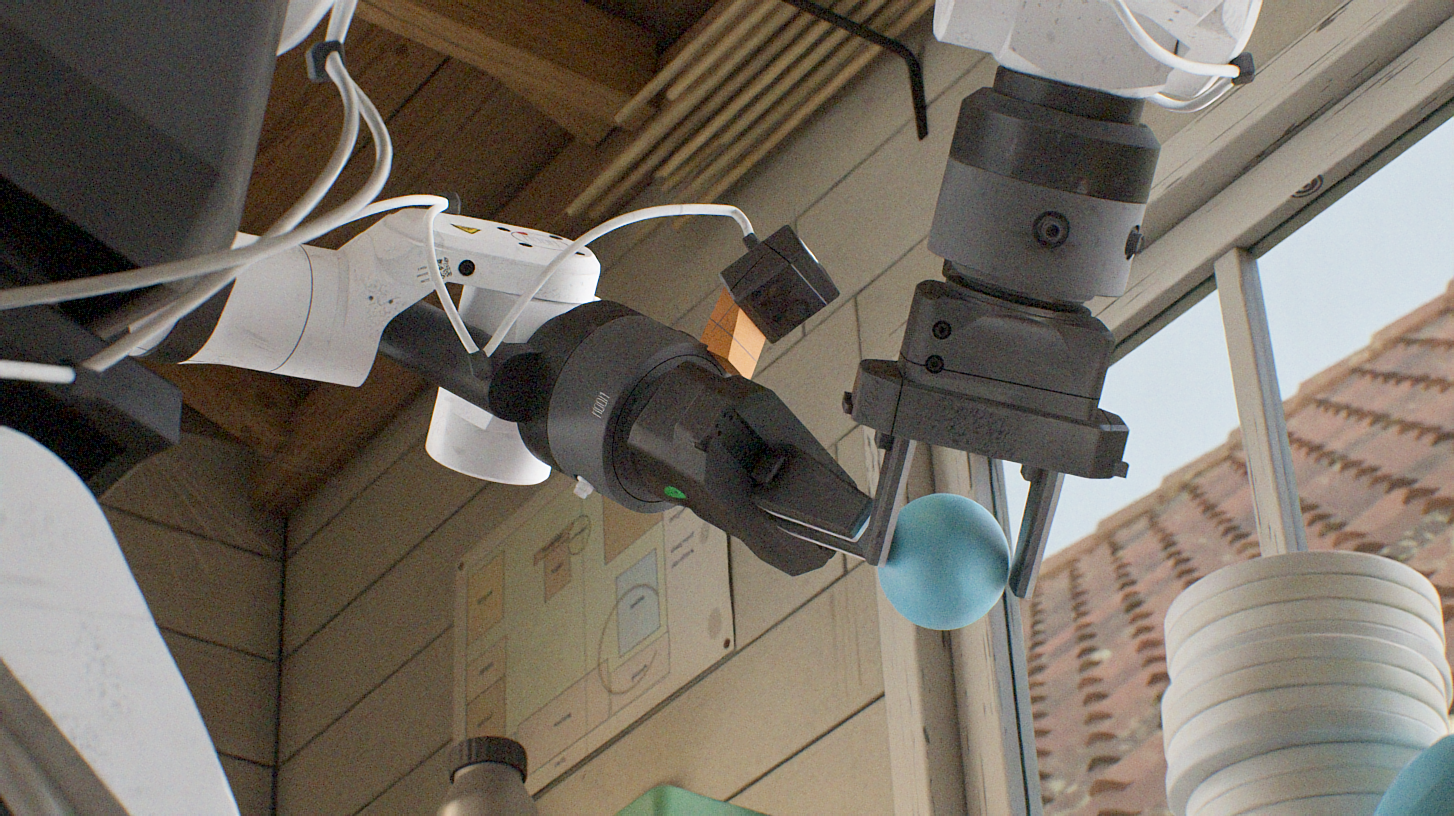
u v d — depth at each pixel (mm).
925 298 1345
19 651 864
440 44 2700
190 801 900
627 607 2659
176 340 1509
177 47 997
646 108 2783
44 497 896
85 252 1008
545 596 2782
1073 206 1315
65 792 872
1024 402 1350
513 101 2941
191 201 996
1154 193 2223
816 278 1522
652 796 2175
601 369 1500
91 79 964
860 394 1359
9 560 875
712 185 2701
